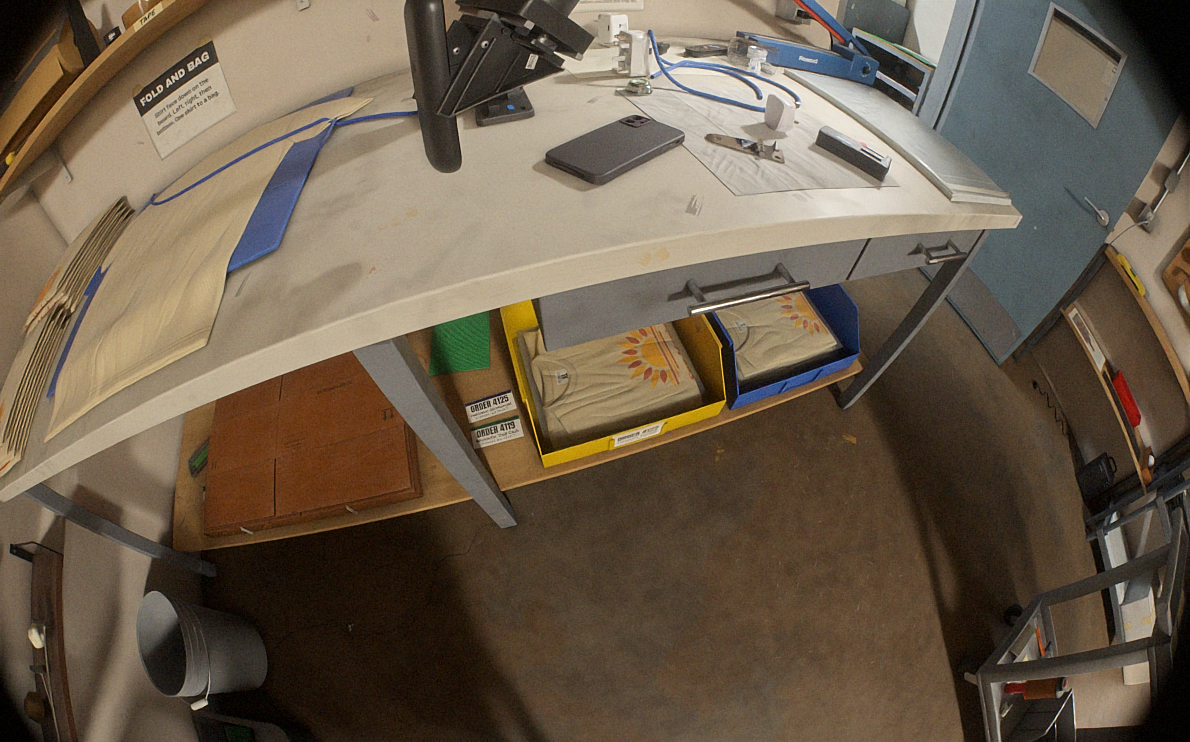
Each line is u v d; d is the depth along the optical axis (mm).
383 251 322
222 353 271
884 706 701
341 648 854
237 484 841
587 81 537
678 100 491
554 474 943
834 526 1030
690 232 325
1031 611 586
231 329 285
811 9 567
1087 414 961
